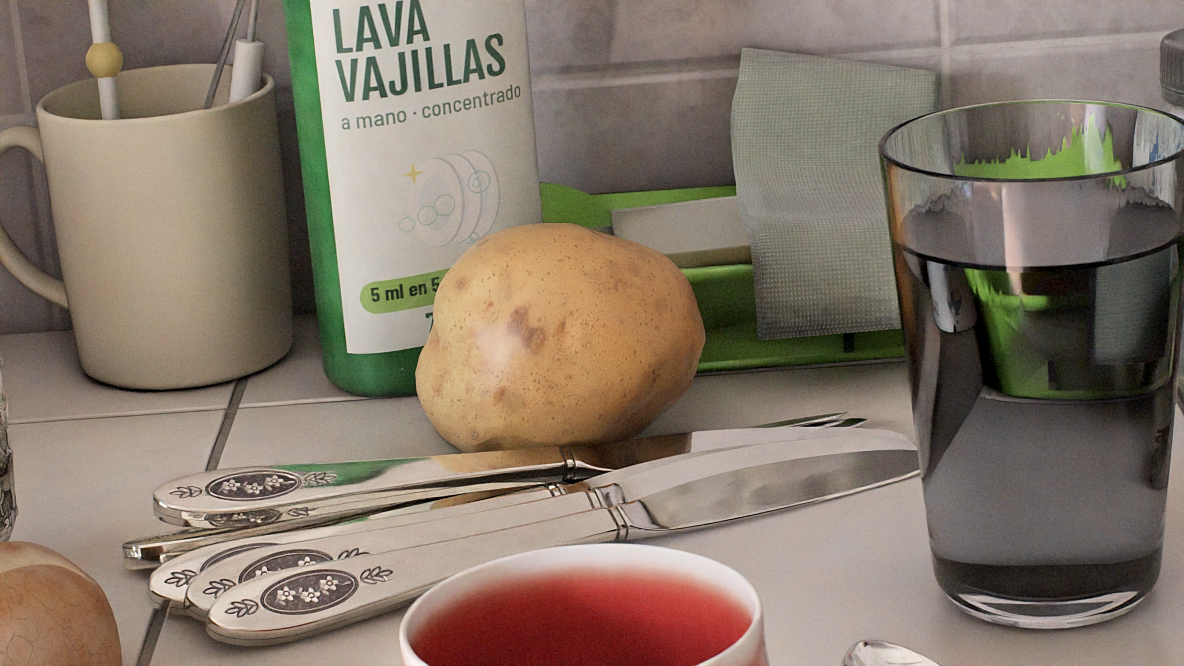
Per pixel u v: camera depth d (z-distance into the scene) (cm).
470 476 80.2
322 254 90.6
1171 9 98.3
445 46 88.7
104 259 92.4
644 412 82.7
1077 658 69.3
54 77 98.9
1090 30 98.5
